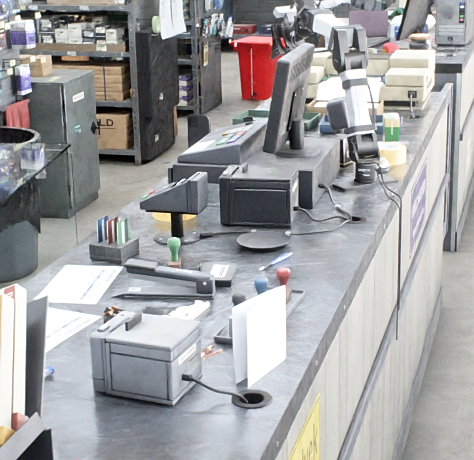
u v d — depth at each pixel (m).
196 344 1.954
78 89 6.428
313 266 2.570
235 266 2.533
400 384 3.554
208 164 3.090
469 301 5.018
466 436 3.795
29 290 2.461
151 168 7.569
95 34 7.527
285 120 3.084
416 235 3.748
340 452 2.439
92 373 1.937
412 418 3.932
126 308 2.340
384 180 3.263
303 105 3.308
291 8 3.570
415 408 4.007
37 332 1.572
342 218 2.927
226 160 3.077
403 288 3.418
